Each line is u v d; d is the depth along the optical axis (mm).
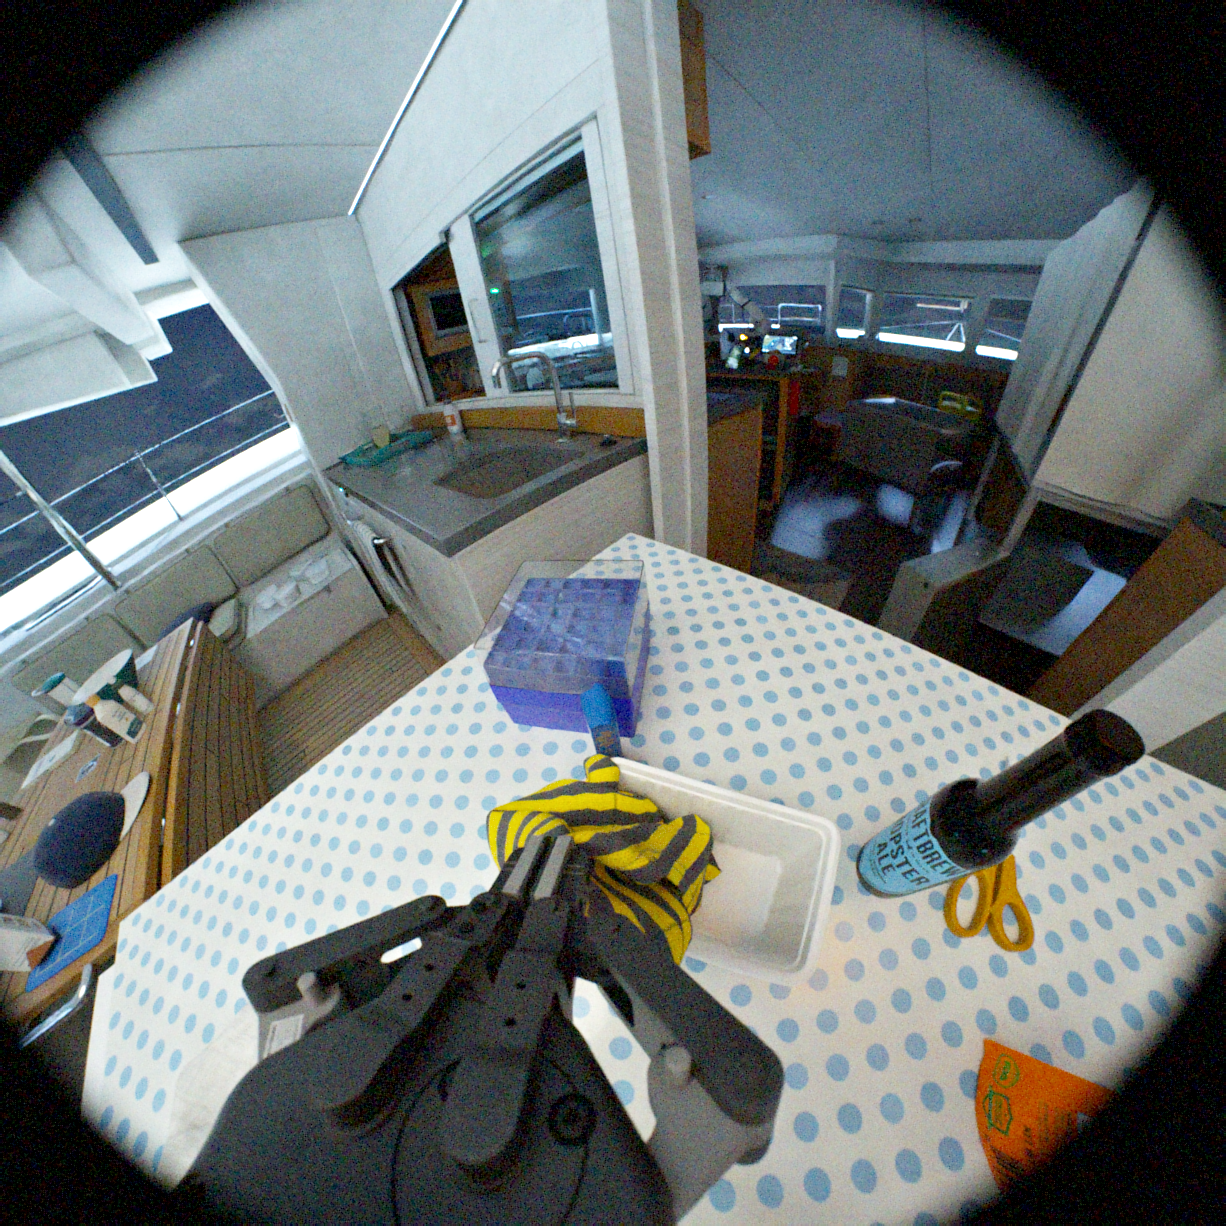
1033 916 153
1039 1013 113
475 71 450
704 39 433
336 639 1877
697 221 1816
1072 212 874
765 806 225
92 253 517
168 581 1379
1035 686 850
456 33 401
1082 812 186
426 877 282
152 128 341
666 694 405
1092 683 581
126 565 1407
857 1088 121
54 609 1129
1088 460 559
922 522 2018
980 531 1493
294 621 1655
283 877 277
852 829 255
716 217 1739
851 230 1799
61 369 795
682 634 467
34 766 534
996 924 155
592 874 151
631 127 374
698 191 1336
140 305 864
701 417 833
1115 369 433
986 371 2240
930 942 170
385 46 390
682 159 443
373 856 299
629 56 300
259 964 54
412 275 1375
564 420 917
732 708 376
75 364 827
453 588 766
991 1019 122
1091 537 1312
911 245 1864
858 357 2666
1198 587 346
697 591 524
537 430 1120
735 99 636
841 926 201
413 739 405
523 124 500
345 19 310
